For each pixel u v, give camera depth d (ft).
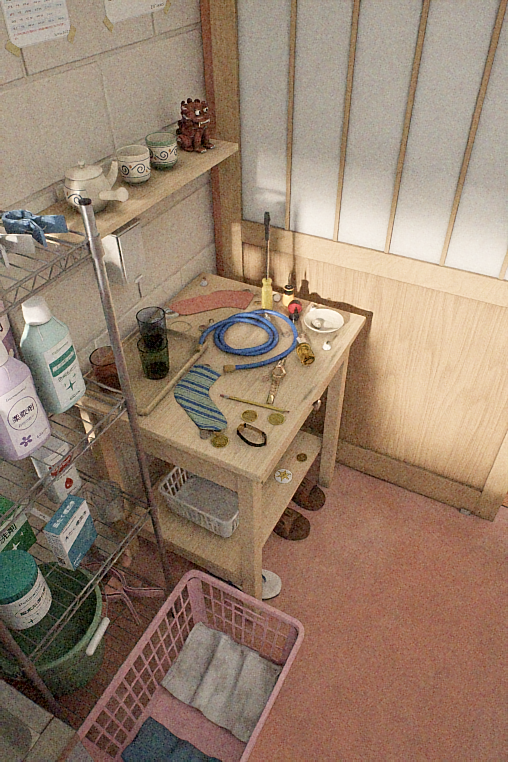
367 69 4.212
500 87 3.878
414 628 5.494
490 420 5.581
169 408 4.360
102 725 4.890
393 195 4.667
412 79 4.084
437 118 4.184
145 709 4.872
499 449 5.721
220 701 4.977
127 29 3.975
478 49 3.808
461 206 4.483
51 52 3.479
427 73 4.039
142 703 5.018
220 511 5.671
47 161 3.711
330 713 4.941
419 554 6.096
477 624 5.517
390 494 6.696
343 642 5.401
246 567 4.913
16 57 3.279
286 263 5.623
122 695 5.069
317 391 4.506
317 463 7.065
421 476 6.471
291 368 4.703
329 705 4.989
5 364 2.878
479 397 5.480
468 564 6.001
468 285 4.809
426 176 4.473
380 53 4.106
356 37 4.107
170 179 4.154
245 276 5.979
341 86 4.373
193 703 4.882
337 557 6.080
